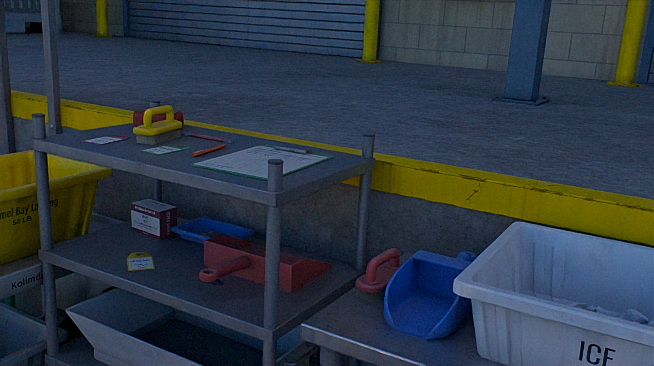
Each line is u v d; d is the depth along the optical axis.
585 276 1.432
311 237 1.951
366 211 1.755
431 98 3.204
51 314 1.881
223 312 1.513
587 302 1.432
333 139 2.057
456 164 1.796
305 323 1.310
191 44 6.427
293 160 1.632
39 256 1.839
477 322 1.185
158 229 1.945
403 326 1.306
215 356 1.950
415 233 1.765
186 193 2.188
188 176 1.476
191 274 1.716
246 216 2.069
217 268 1.579
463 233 1.691
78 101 2.542
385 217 1.804
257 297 1.600
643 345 1.038
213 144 1.796
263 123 2.276
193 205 2.182
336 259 1.919
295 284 1.645
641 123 2.724
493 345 1.190
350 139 2.071
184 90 3.026
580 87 4.119
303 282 1.679
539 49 3.135
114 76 3.426
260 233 2.053
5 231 1.881
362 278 1.428
